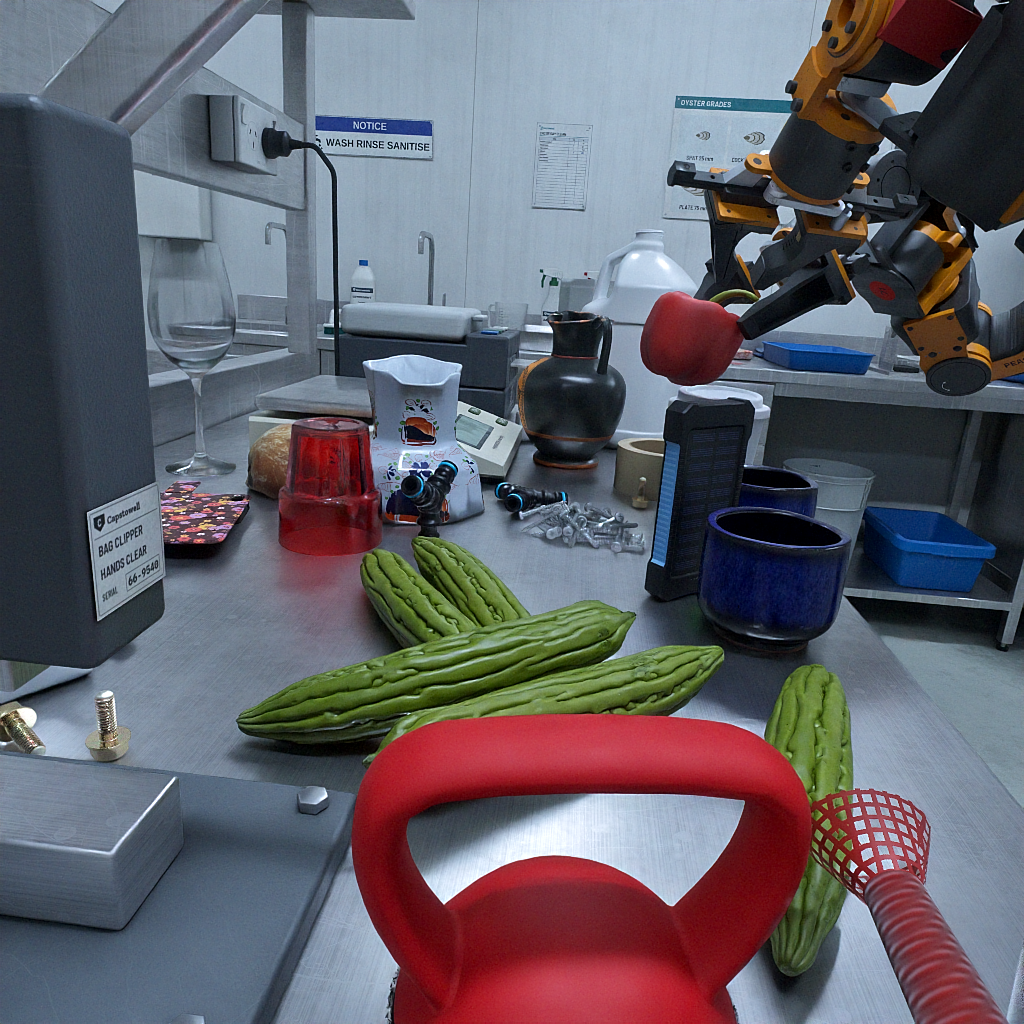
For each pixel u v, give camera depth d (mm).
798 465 2852
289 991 229
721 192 508
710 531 474
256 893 246
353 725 339
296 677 405
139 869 234
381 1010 225
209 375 1018
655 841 301
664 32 2763
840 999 238
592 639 366
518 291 3065
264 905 241
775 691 423
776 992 239
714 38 2752
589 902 214
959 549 2573
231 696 383
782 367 2531
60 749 334
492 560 595
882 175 643
